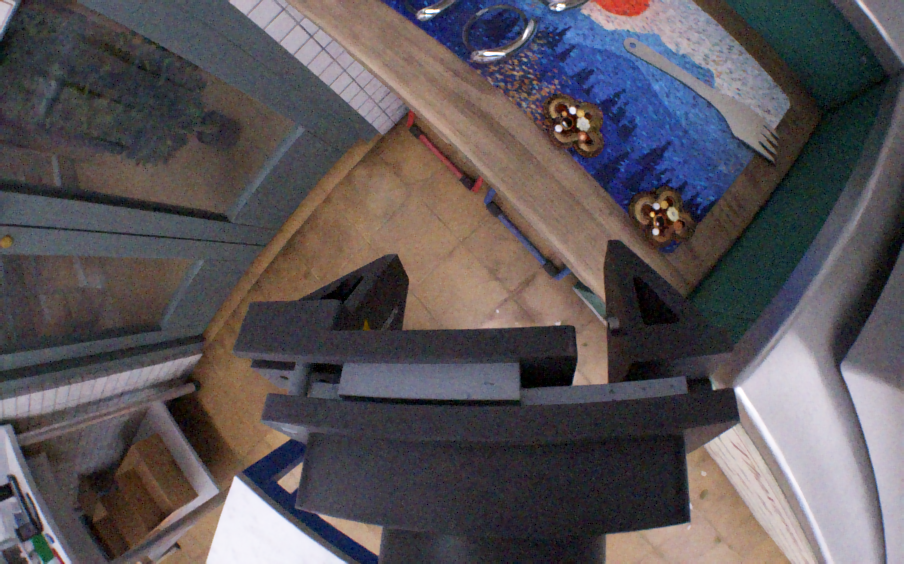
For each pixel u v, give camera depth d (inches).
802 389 4.97
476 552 2.30
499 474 2.55
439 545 2.41
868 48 4.83
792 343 5.05
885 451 3.24
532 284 39.90
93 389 30.02
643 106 10.48
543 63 11.07
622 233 10.85
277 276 45.80
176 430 40.24
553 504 2.33
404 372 3.16
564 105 10.78
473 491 2.51
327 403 3.00
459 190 41.26
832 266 4.82
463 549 2.34
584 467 2.44
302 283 45.09
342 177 43.92
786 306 5.40
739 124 9.71
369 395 3.09
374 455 2.81
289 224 45.41
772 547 32.52
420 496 2.55
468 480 2.56
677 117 10.26
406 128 42.35
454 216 41.40
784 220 8.02
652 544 36.84
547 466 2.51
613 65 10.62
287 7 19.48
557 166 11.20
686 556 35.71
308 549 15.21
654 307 4.24
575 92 10.90
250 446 47.54
